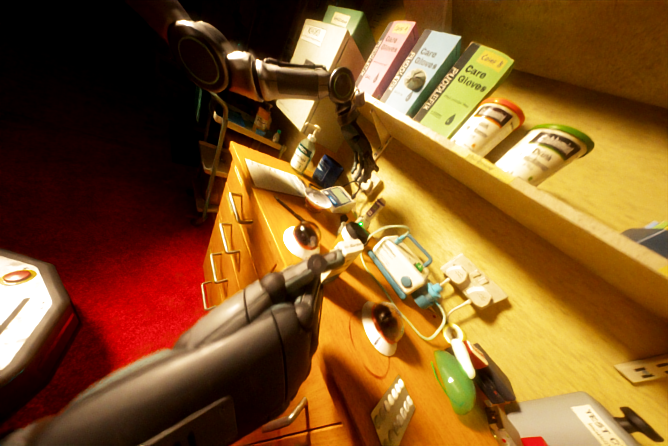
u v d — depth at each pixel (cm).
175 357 8.1
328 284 31.7
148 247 84.2
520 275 41.8
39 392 45.4
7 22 134.8
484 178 33.4
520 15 33.1
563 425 30.1
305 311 11.3
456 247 50.7
